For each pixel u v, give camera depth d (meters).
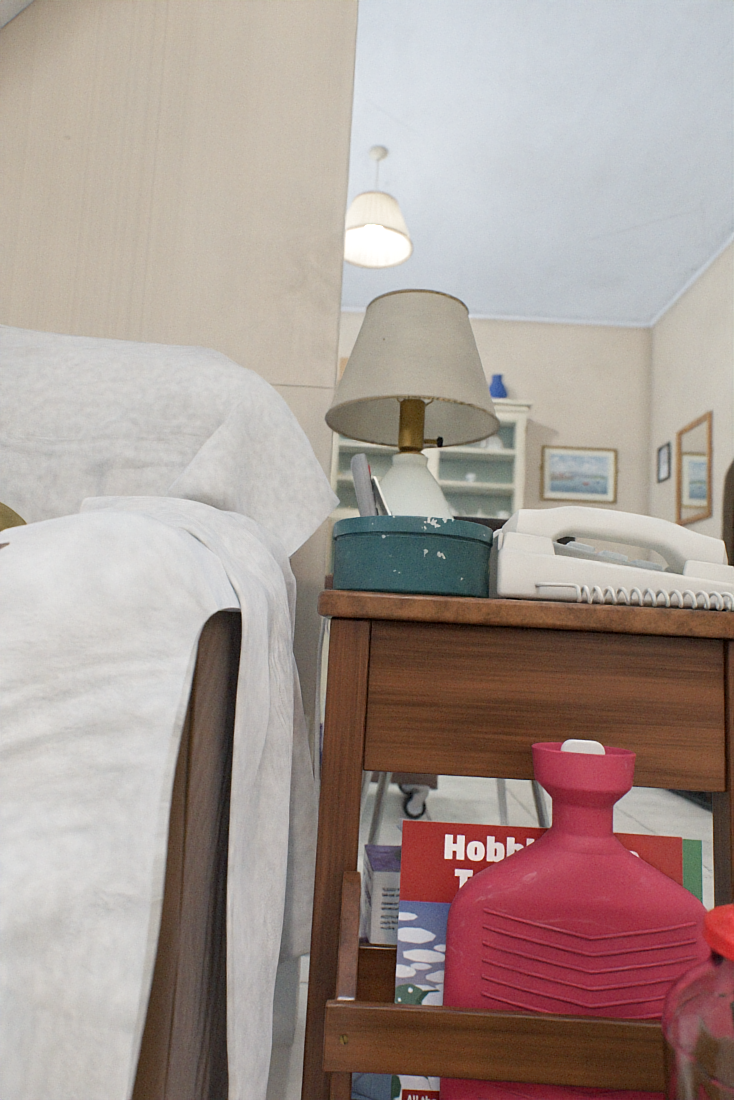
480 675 0.615
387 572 0.614
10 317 1.170
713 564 0.640
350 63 1.227
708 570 0.639
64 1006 0.325
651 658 0.618
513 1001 0.497
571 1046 0.483
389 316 0.923
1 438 0.804
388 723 0.610
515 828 0.558
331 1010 0.484
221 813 0.500
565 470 4.519
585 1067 0.481
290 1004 1.037
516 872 0.512
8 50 1.223
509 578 0.647
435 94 2.806
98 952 0.330
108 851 0.341
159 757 0.338
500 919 0.505
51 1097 0.315
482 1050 0.482
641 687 0.615
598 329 4.632
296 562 1.127
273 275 1.182
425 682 0.614
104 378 0.835
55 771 0.361
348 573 0.638
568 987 0.497
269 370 1.163
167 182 1.199
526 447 4.537
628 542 0.672
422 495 0.915
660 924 0.503
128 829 0.339
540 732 0.610
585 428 4.555
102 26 1.230
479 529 0.636
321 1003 0.578
